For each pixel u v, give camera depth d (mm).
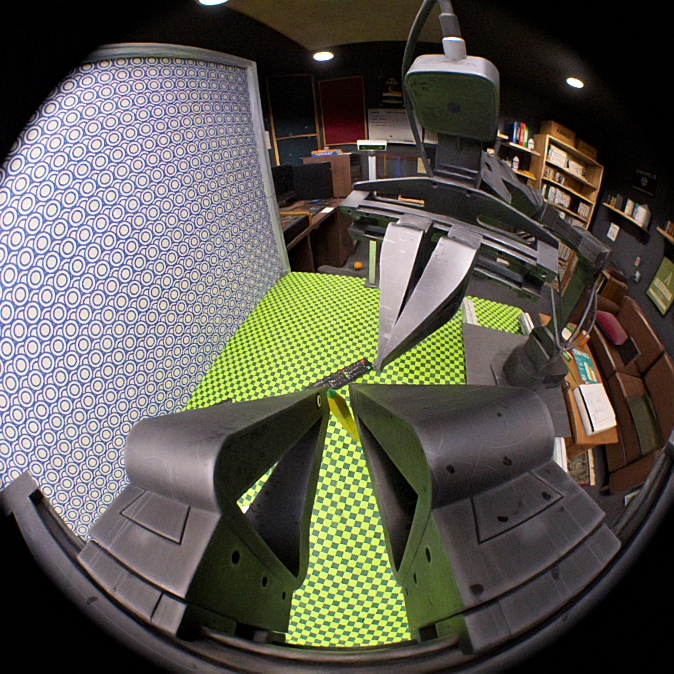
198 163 408
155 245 388
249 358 687
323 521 361
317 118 1883
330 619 186
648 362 468
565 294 294
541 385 455
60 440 164
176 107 241
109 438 300
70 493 143
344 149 2165
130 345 373
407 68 65
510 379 475
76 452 199
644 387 477
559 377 430
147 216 337
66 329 203
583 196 1065
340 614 196
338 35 466
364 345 692
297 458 60
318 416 71
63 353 198
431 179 103
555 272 76
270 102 1511
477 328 643
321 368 644
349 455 466
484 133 64
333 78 1391
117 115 124
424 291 97
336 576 267
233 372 651
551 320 353
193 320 572
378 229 154
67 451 175
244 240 713
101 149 144
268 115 1625
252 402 51
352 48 796
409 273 101
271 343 726
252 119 499
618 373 663
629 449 363
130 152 213
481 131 64
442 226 111
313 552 310
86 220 192
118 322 333
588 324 1073
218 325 683
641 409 401
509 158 1484
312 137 2073
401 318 101
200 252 539
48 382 158
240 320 796
